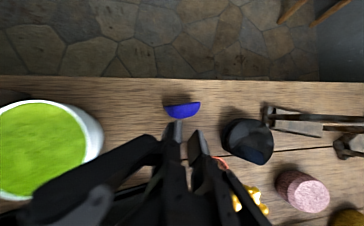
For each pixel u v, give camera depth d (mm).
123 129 208
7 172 124
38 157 129
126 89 211
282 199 252
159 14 1108
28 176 127
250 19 1268
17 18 924
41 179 129
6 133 125
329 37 1298
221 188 74
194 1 1171
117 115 207
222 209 63
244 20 1254
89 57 993
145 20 1083
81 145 137
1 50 896
